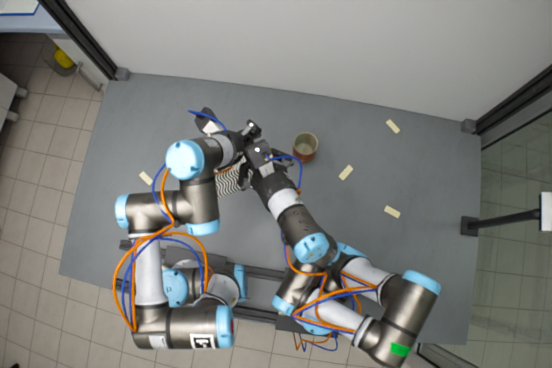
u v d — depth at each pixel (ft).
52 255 5.846
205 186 1.836
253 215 3.368
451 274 3.176
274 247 3.291
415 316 1.756
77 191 3.461
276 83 3.561
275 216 2.137
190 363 5.379
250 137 2.453
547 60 2.183
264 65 3.238
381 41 2.537
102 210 3.407
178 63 3.441
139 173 3.492
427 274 3.187
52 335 5.483
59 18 2.613
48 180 6.198
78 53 4.552
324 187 3.418
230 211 3.382
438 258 3.220
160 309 1.781
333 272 2.485
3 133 6.478
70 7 2.613
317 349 5.404
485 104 3.077
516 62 2.330
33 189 6.161
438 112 3.476
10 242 5.910
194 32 2.847
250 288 3.203
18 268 5.786
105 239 3.335
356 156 3.486
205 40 2.952
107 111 3.672
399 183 3.410
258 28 2.669
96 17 2.746
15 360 5.345
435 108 3.406
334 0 2.197
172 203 1.843
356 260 2.409
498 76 2.579
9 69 6.873
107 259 3.286
